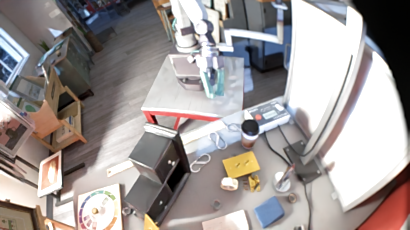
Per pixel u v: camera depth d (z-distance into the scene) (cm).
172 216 58.4
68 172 210.2
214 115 74.4
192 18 36.5
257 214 42.4
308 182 35.6
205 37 37.6
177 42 69.5
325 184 31.5
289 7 52.2
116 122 207.5
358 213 19.3
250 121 44.8
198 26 36.3
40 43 287.1
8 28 217.4
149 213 53.5
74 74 221.4
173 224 57.2
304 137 40.0
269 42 93.5
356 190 17.8
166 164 49.0
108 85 249.1
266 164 46.9
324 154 31.7
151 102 97.0
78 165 205.8
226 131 58.7
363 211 17.6
